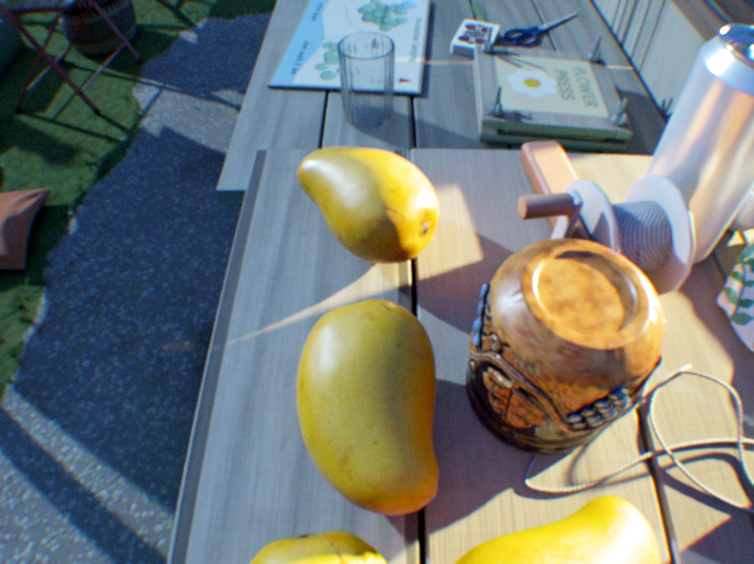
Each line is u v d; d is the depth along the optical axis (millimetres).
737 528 250
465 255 366
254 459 280
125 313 1426
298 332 329
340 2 862
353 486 232
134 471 1158
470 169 421
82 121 1993
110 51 2335
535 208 275
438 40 787
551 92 635
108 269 1523
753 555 240
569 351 212
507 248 370
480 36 764
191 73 2180
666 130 313
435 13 846
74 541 1057
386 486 227
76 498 1116
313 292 348
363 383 241
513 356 225
